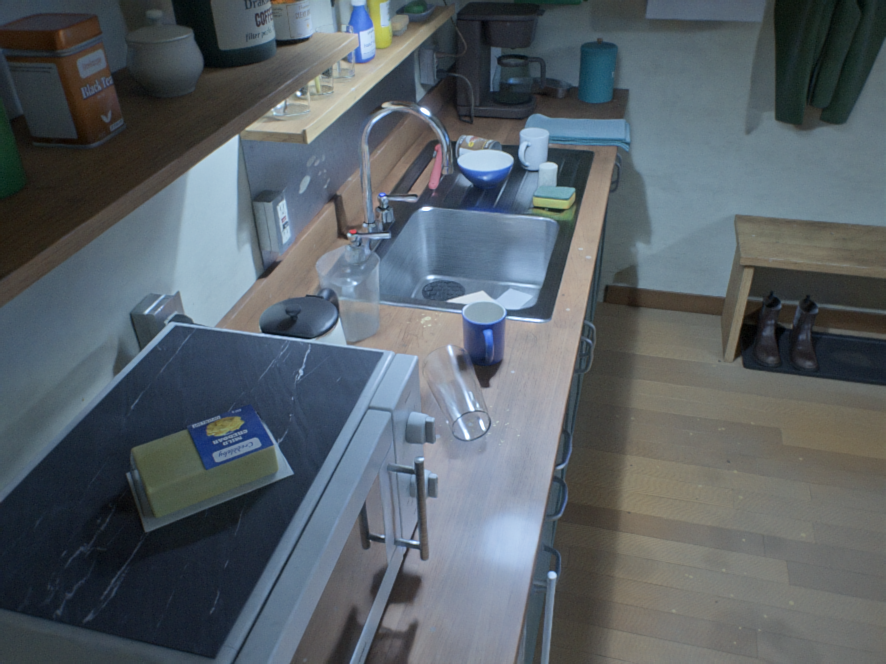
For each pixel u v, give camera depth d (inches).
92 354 41.77
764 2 93.67
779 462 96.63
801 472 95.09
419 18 79.54
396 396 35.56
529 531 42.27
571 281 64.62
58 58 28.95
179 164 29.95
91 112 30.56
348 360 37.60
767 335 114.57
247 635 25.50
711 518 89.30
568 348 56.57
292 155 62.36
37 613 25.94
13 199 26.90
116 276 42.94
